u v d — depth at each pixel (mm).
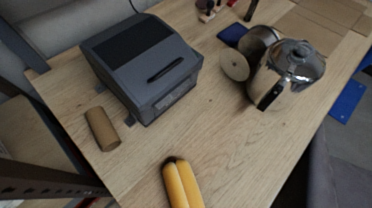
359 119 1511
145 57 368
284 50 383
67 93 476
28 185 253
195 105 478
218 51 583
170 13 670
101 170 386
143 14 447
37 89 478
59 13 487
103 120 399
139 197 364
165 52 386
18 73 512
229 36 604
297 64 364
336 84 539
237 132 446
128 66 352
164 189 374
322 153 612
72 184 352
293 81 361
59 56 539
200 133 439
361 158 1345
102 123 394
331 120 1492
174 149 417
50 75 503
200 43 597
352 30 671
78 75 507
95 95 478
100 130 385
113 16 611
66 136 817
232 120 461
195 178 387
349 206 734
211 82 519
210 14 645
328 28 666
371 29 674
